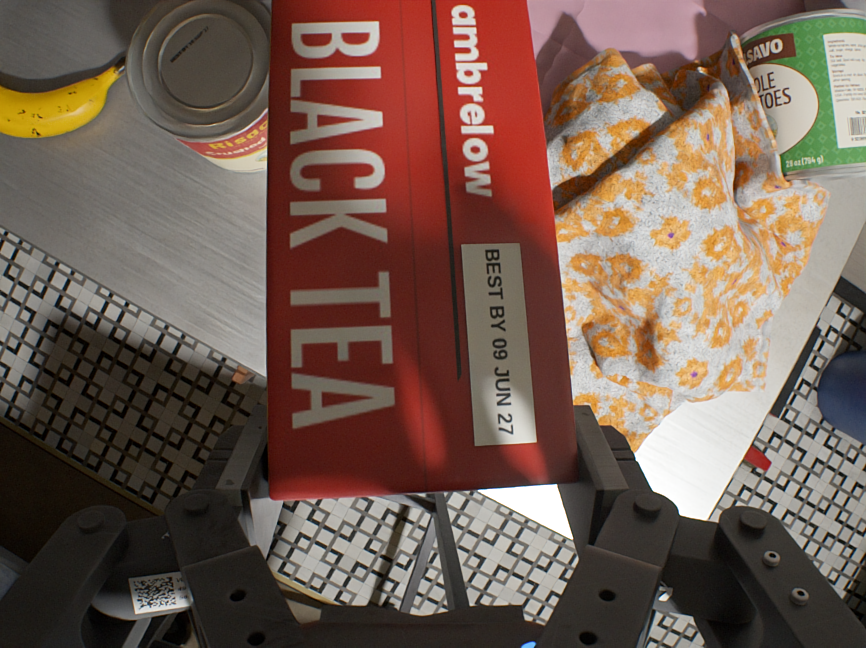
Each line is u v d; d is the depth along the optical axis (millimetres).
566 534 534
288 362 137
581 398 515
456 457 135
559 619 86
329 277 141
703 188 421
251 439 140
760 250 475
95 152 496
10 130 464
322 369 137
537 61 506
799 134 434
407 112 151
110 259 502
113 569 108
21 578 96
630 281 450
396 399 136
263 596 89
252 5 382
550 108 473
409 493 133
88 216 499
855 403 1319
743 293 483
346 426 135
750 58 460
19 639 85
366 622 93
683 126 419
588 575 93
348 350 138
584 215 439
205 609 87
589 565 95
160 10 381
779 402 1486
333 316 139
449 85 153
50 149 494
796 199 479
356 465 133
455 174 148
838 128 420
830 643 84
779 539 106
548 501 531
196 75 384
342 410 135
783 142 445
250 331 511
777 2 510
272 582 92
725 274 446
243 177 503
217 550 105
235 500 124
